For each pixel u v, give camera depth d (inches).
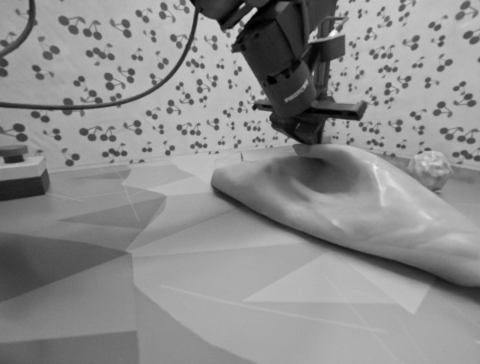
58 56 18.28
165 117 23.81
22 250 9.35
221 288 7.48
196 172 20.24
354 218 8.93
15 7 16.43
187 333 6.00
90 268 8.35
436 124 23.64
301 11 8.81
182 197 14.78
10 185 14.02
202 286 7.56
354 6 28.84
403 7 24.59
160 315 6.51
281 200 11.28
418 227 7.81
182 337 5.90
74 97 19.42
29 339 5.82
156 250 9.40
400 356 5.49
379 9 26.54
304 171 13.58
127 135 22.29
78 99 19.60
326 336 5.95
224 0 8.11
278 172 13.11
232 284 7.65
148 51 21.56
